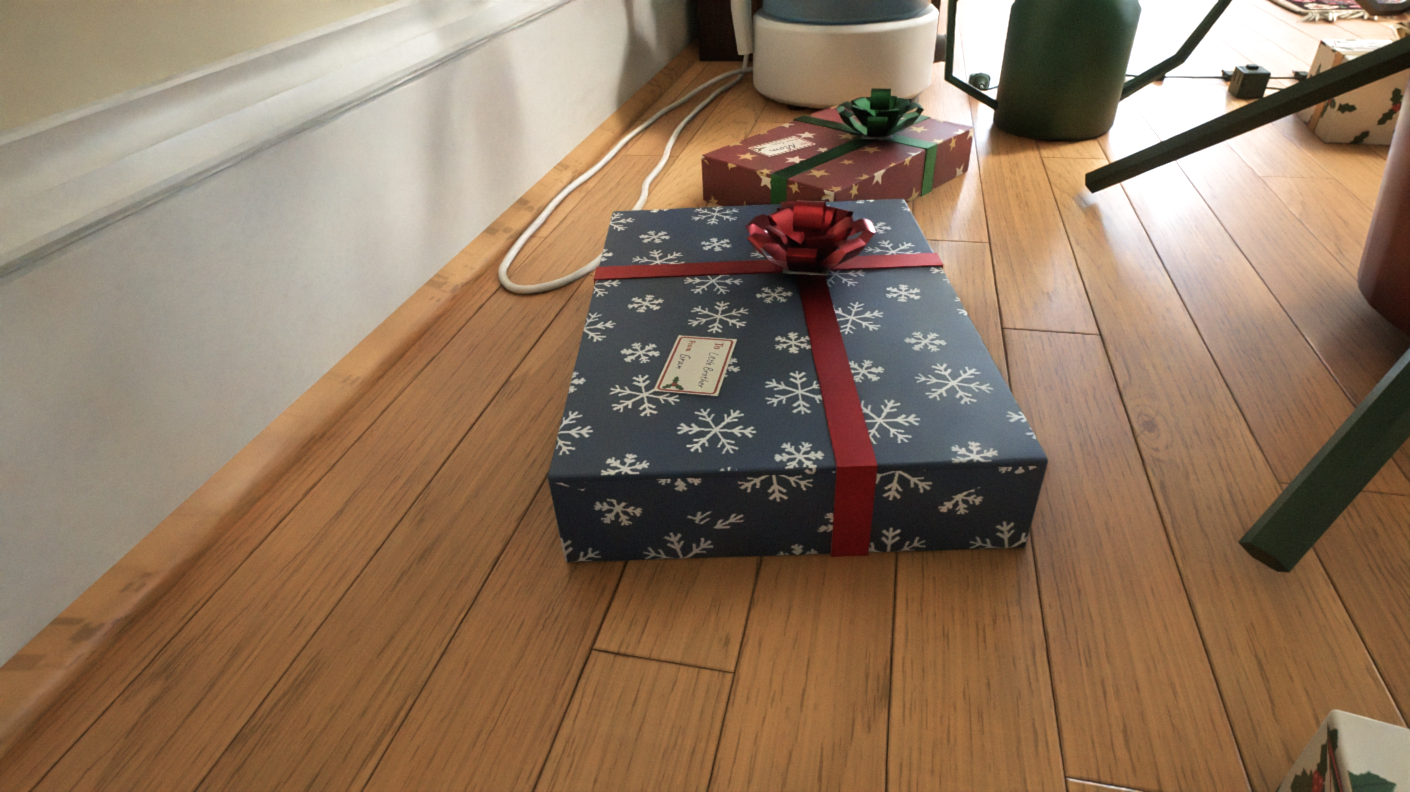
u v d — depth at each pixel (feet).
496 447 1.371
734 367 1.242
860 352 1.261
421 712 0.954
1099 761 0.867
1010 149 2.498
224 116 1.225
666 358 1.272
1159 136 2.534
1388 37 3.457
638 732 0.920
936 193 2.227
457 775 0.887
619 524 1.097
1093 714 0.913
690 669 0.987
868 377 1.202
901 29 2.735
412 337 1.667
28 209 0.957
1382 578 1.053
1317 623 1.000
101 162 1.048
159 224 1.112
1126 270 1.799
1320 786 0.719
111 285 1.052
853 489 1.056
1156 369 1.473
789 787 0.859
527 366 1.581
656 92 3.159
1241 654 0.968
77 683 1.011
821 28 2.731
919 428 1.095
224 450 1.262
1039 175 2.304
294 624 1.073
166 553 1.141
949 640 1.005
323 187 1.424
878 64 2.774
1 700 0.944
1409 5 1.225
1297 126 2.553
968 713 0.921
